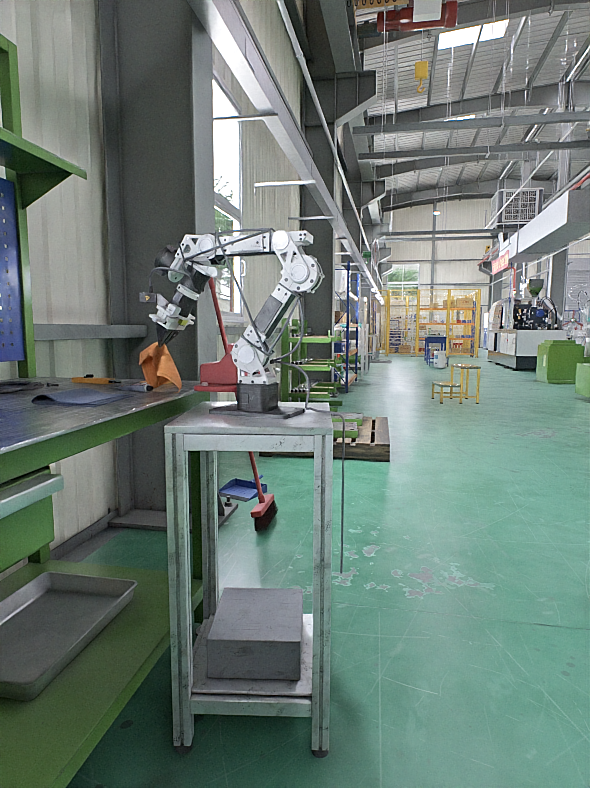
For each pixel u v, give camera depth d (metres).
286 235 1.164
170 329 1.277
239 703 1.177
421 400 7.185
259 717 1.311
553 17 12.383
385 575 2.072
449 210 27.224
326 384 6.658
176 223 2.506
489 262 25.939
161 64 2.424
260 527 2.511
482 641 1.635
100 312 2.488
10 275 1.614
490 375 11.166
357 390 8.323
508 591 1.949
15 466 0.782
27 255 1.671
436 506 2.883
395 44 11.580
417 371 12.140
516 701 1.371
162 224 2.520
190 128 2.436
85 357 2.358
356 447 3.862
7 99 1.586
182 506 1.120
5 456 0.761
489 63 14.319
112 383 1.529
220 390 1.344
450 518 2.701
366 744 1.227
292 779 1.131
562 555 2.262
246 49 2.562
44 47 2.047
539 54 14.074
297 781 1.126
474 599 1.890
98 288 2.465
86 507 2.420
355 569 2.123
